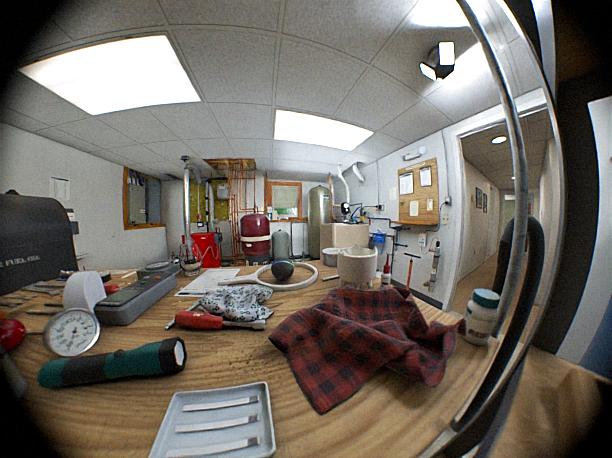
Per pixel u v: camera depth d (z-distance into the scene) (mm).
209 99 791
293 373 135
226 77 640
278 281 414
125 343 110
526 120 544
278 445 59
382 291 258
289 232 3530
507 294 124
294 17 347
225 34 373
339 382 120
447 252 1213
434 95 722
